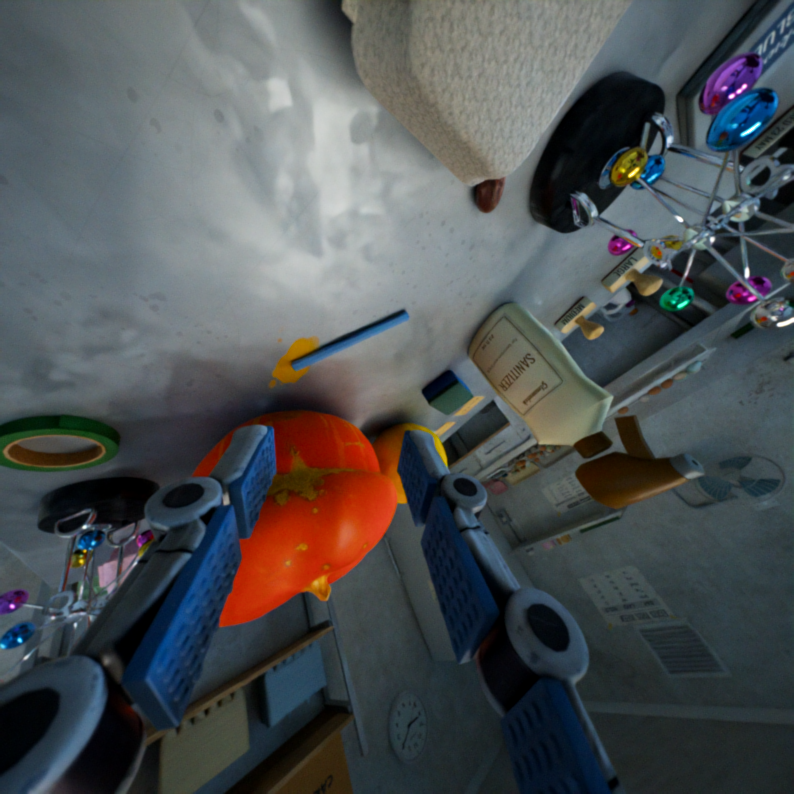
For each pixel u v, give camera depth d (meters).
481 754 1.798
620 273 0.384
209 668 1.391
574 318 0.426
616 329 1.757
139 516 0.344
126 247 0.154
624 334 1.725
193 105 0.125
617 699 1.700
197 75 0.119
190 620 0.051
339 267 0.217
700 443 1.465
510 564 2.082
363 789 1.417
